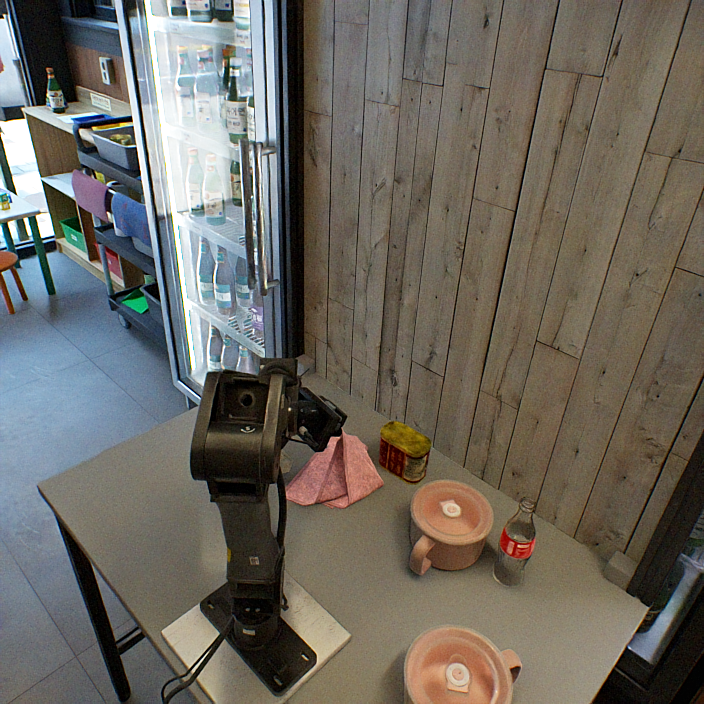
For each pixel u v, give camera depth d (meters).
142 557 0.970
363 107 1.022
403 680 0.822
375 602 0.920
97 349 2.807
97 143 2.440
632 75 0.710
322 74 1.060
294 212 1.217
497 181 0.891
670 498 0.838
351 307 1.242
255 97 1.345
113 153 2.386
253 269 1.522
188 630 0.856
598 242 0.815
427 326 1.106
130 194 2.939
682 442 0.836
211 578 0.943
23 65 3.225
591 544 1.020
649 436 0.868
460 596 0.936
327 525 1.042
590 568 0.992
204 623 0.866
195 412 1.283
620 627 0.904
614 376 0.873
